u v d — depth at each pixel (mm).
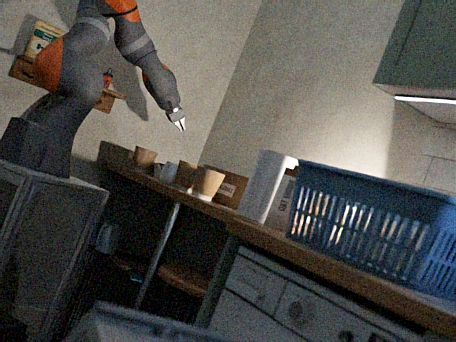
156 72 2252
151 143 2743
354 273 1088
